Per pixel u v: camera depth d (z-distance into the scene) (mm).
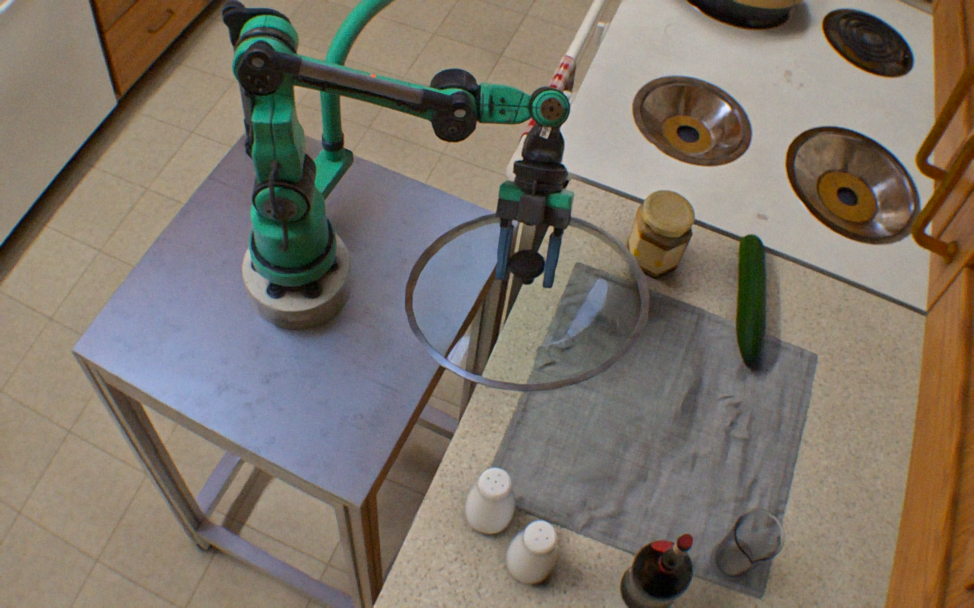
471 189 2378
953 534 378
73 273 2122
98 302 2080
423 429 1969
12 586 1651
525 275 946
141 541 1753
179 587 1706
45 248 2158
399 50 2677
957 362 441
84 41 2055
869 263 1169
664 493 954
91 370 1112
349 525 1104
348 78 813
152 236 2208
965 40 612
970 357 439
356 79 815
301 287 1116
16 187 1999
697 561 910
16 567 1677
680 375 1041
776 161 1265
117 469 1840
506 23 2792
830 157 1316
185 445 1892
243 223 1231
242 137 1324
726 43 1413
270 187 960
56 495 1786
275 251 1046
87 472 1827
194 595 1700
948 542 376
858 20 1494
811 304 1120
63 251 2157
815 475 979
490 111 898
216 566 1742
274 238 1025
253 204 1000
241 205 1249
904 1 1569
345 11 2770
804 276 1146
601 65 1349
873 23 1491
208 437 1082
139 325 1122
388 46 2684
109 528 1760
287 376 1100
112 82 2279
